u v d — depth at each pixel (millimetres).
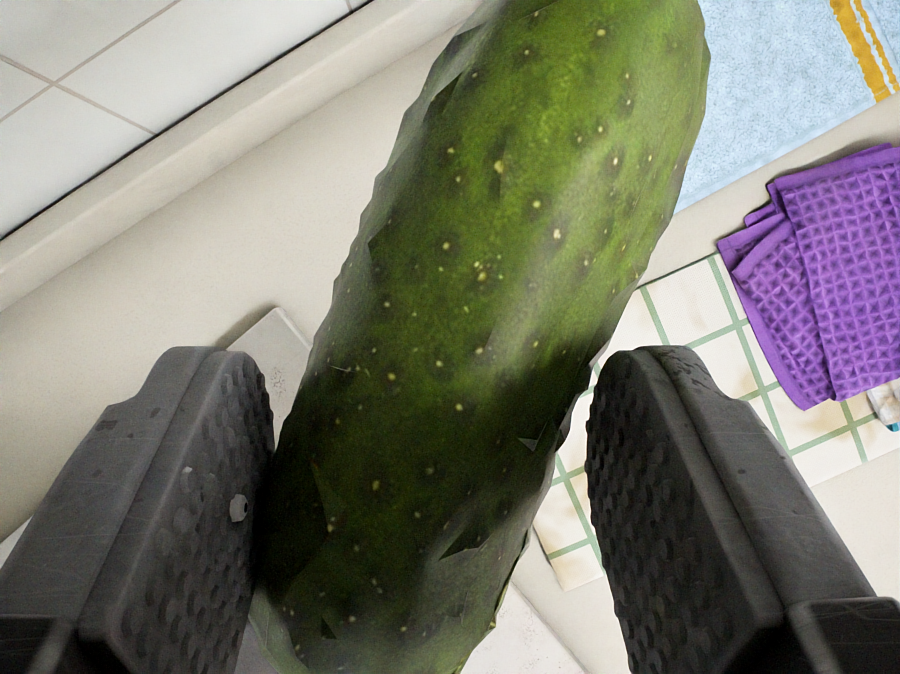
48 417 441
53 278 429
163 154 360
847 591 52
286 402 421
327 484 83
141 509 59
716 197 416
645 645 76
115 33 261
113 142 346
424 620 85
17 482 447
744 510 60
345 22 350
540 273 78
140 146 368
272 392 421
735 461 65
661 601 71
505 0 81
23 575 52
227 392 78
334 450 83
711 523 60
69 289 430
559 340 85
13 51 236
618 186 80
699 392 75
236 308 430
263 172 419
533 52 75
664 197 89
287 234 423
